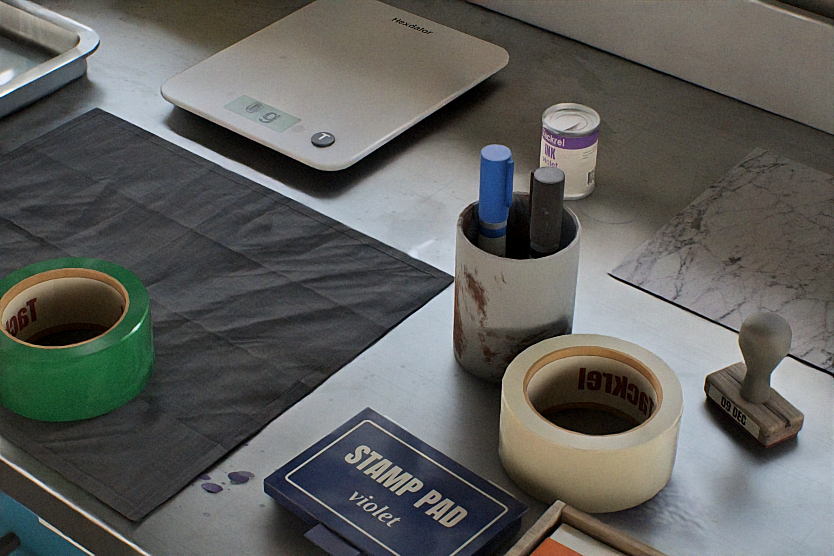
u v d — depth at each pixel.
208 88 1.229
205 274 1.062
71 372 0.918
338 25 1.315
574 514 0.842
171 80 1.239
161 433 0.934
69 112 1.233
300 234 1.100
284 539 0.869
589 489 0.875
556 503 0.848
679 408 0.886
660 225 1.116
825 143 1.207
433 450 0.903
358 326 1.018
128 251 1.082
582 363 0.936
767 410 0.933
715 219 1.120
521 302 0.935
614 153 1.192
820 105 1.209
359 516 0.861
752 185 1.156
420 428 0.943
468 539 0.847
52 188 1.144
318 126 1.185
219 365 0.985
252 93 1.223
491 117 1.233
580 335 0.938
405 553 0.839
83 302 0.998
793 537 0.873
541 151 1.137
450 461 0.896
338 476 0.885
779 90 1.226
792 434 0.934
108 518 0.880
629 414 0.944
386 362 0.992
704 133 1.217
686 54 1.267
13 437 0.931
